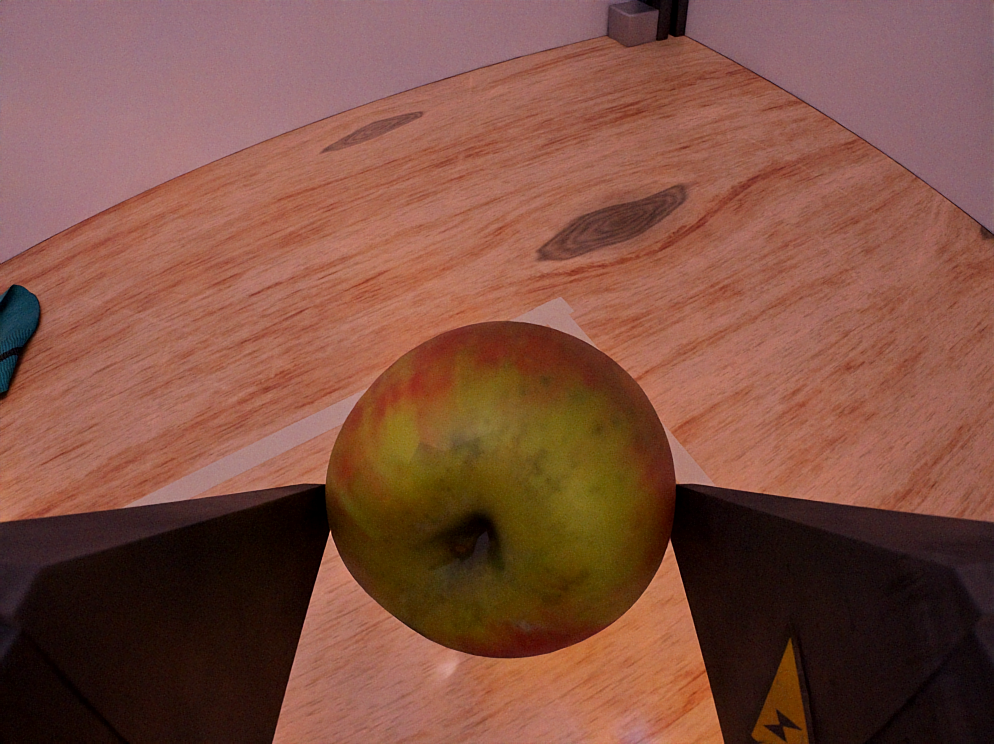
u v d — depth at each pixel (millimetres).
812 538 67
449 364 111
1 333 365
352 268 380
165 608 61
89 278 397
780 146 446
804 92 488
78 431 312
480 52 535
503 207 409
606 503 102
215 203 438
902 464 271
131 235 424
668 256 371
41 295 391
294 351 340
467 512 107
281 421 310
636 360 322
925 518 65
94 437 309
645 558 107
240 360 338
